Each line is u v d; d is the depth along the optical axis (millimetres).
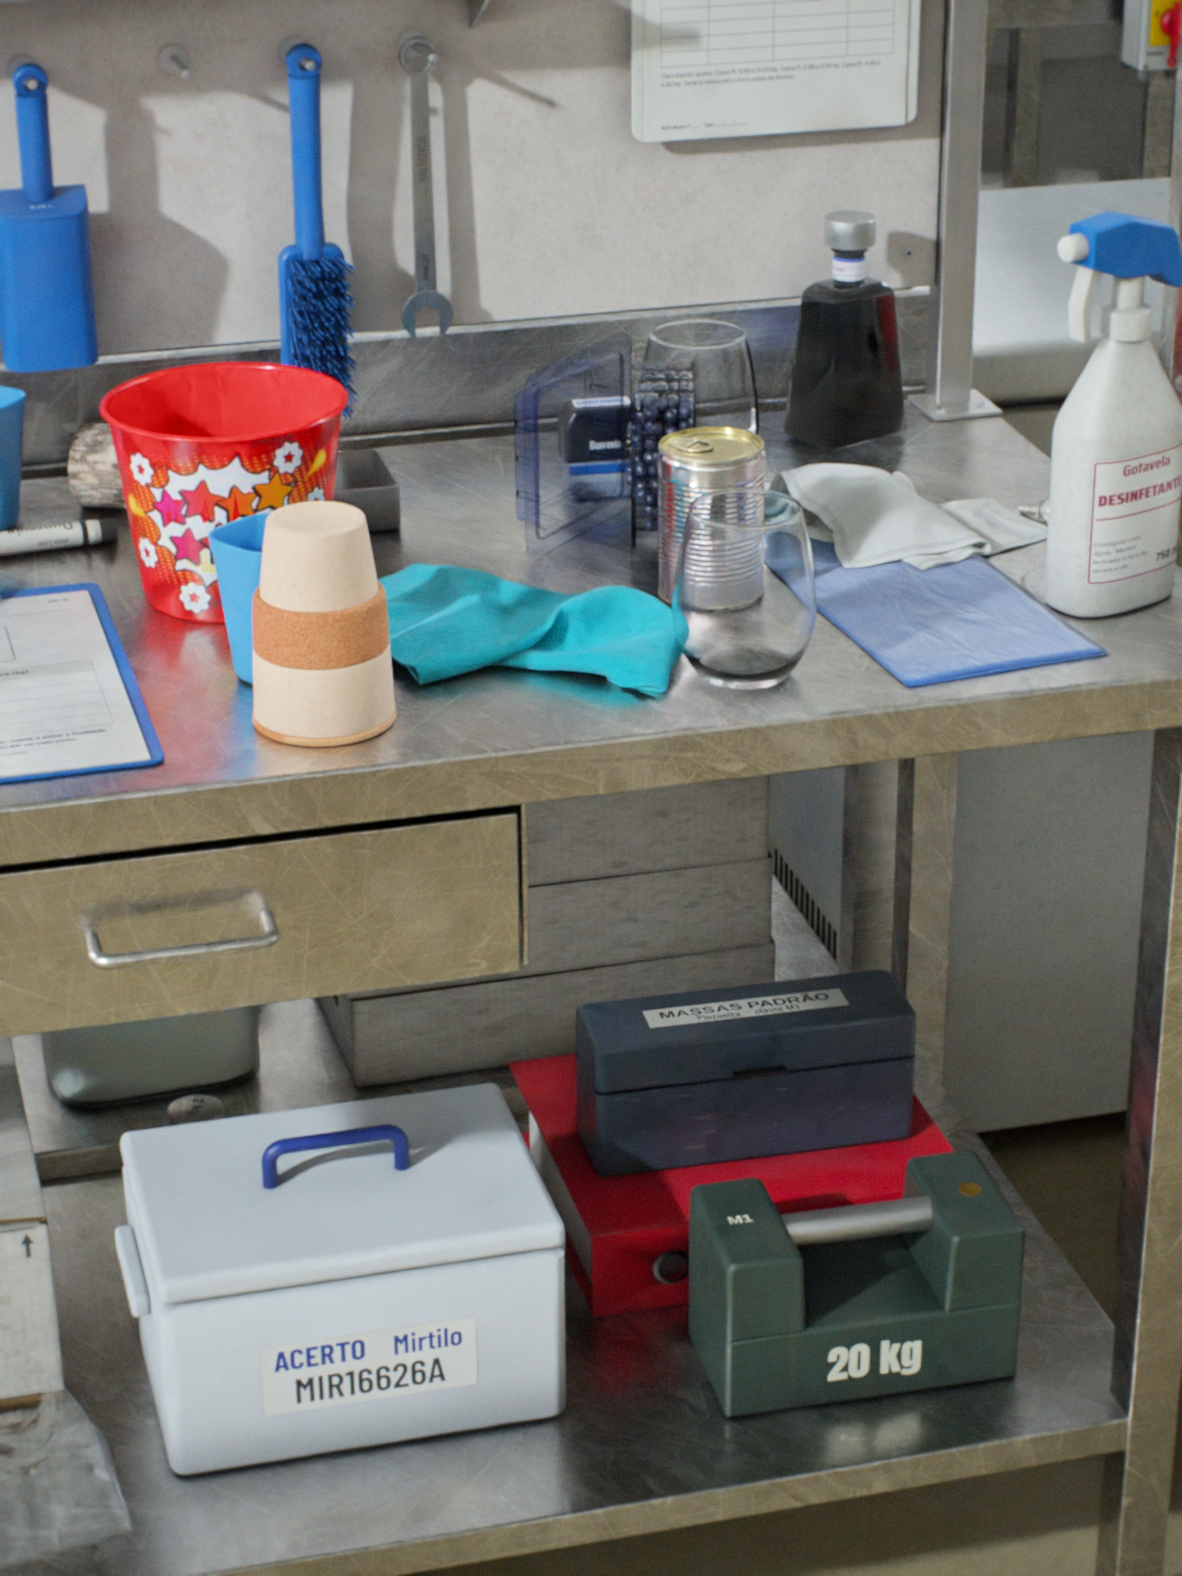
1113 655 2126
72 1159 2793
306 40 2360
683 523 2177
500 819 2027
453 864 2032
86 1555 2250
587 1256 2554
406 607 2190
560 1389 2384
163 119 2357
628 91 2438
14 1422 2394
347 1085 2886
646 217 2484
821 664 2116
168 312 2418
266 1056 2935
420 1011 2864
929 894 2756
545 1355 2366
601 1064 2516
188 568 2172
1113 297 2126
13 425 2326
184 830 1961
